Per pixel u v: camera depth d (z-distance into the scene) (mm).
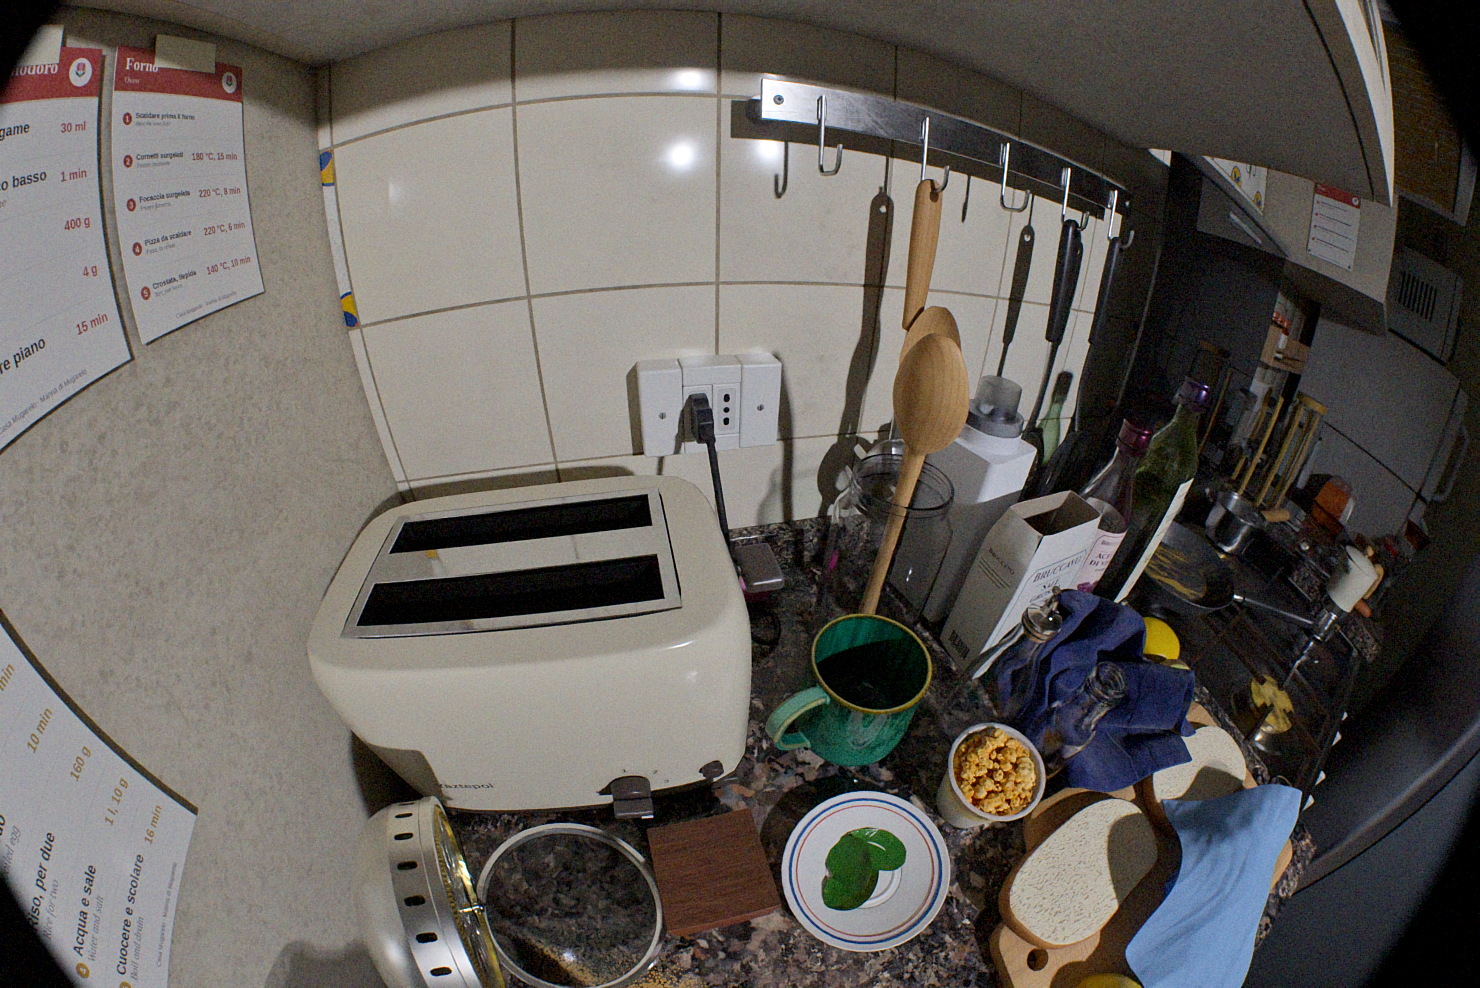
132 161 56
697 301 352
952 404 243
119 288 73
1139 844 184
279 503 203
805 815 265
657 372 347
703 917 177
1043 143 316
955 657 387
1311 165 106
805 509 496
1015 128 306
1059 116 300
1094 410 529
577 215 295
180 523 121
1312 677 274
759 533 479
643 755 229
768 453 446
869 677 362
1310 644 322
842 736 277
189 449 130
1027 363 457
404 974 81
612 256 318
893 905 210
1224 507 504
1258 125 118
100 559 70
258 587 174
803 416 432
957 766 249
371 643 177
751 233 330
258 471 185
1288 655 326
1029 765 236
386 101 206
